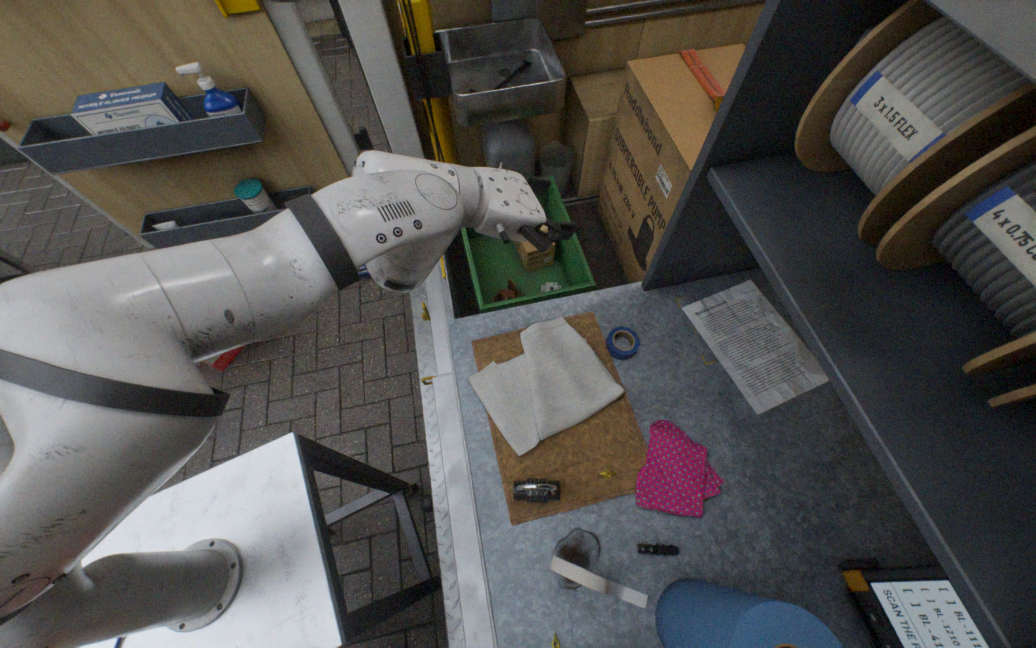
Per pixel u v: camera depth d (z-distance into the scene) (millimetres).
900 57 372
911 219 351
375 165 421
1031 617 322
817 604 589
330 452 891
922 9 351
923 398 404
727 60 970
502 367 759
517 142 1236
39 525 213
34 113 961
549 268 1288
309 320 1894
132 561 510
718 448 693
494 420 709
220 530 686
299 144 1169
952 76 344
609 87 1237
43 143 927
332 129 1161
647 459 676
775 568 611
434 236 372
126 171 1128
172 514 699
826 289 465
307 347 1829
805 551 620
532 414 711
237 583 643
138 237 1335
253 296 299
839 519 639
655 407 727
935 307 451
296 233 317
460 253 1331
